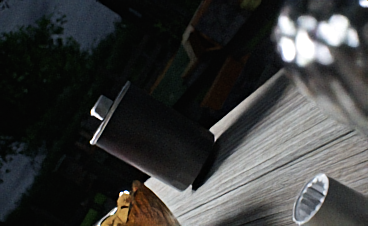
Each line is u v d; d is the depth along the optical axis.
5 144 26.146
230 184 0.417
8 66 24.417
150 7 6.959
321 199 0.165
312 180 0.179
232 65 3.878
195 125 0.521
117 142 0.496
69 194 14.550
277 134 0.376
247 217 0.340
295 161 0.316
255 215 0.329
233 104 3.518
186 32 3.789
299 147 0.322
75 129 15.176
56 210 14.418
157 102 0.516
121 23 23.417
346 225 0.163
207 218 0.425
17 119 24.916
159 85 4.610
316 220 0.164
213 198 0.452
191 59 3.973
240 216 0.354
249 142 0.433
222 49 4.058
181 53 4.666
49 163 14.640
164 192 0.675
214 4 3.395
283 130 0.369
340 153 0.266
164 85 4.574
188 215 0.490
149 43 17.311
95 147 6.202
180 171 0.502
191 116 5.558
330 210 0.162
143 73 8.057
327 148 0.284
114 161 6.556
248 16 3.365
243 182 0.396
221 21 3.505
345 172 0.250
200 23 3.612
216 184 0.457
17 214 13.928
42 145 20.601
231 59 3.885
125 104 0.492
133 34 17.323
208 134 0.522
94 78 22.064
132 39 17.120
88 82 21.809
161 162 0.500
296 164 0.312
